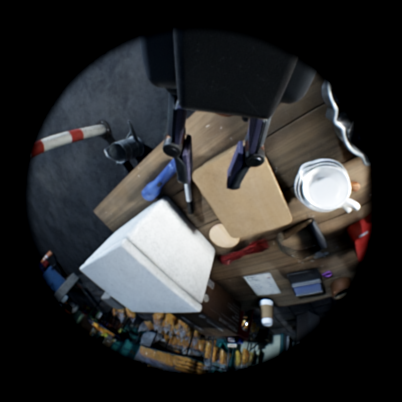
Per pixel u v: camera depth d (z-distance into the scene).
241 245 0.511
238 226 0.363
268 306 0.588
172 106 0.089
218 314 0.578
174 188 0.469
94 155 1.495
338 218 0.369
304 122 0.292
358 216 0.348
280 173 0.360
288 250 0.468
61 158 1.670
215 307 0.587
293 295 0.576
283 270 0.518
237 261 0.557
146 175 0.474
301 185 0.309
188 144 0.125
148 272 0.336
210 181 0.323
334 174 0.268
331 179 0.278
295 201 0.384
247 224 0.353
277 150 0.337
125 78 1.035
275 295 0.605
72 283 3.774
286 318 2.088
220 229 0.488
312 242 0.429
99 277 0.465
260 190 0.303
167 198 0.480
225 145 0.364
